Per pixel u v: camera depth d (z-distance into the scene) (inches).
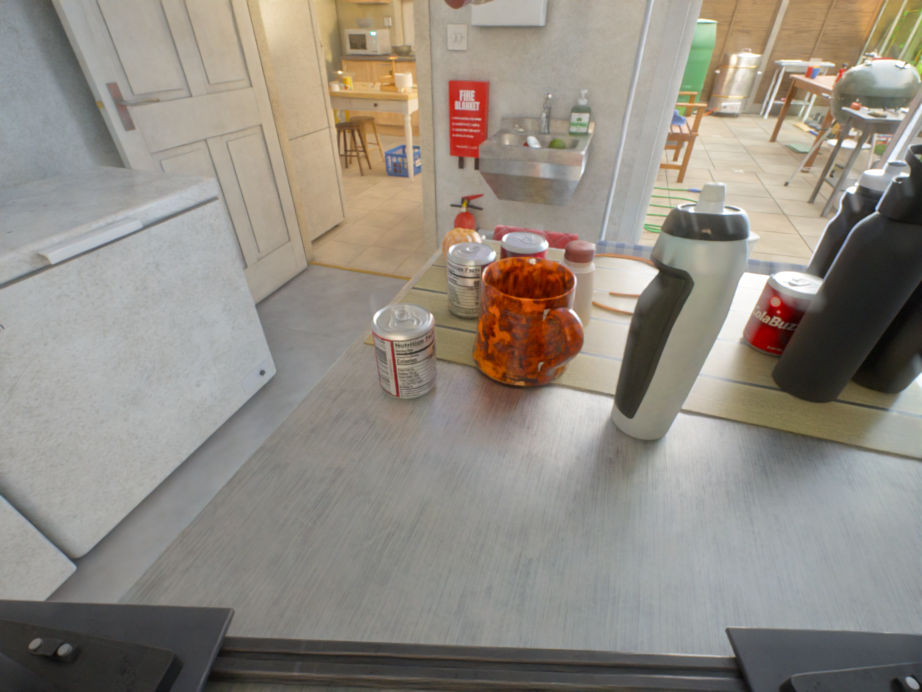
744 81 269.54
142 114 65.08
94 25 57.23
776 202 150.19
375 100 155.35
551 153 63.90
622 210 78.65
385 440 17.49
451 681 10.45
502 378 19.97
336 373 20.83
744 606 12.52
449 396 19.55
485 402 19.24
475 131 77.08
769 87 287.32
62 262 41.71
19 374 39.89
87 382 45.63
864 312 16.35
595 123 72.18
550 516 14.80
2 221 43.24
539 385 20.15
